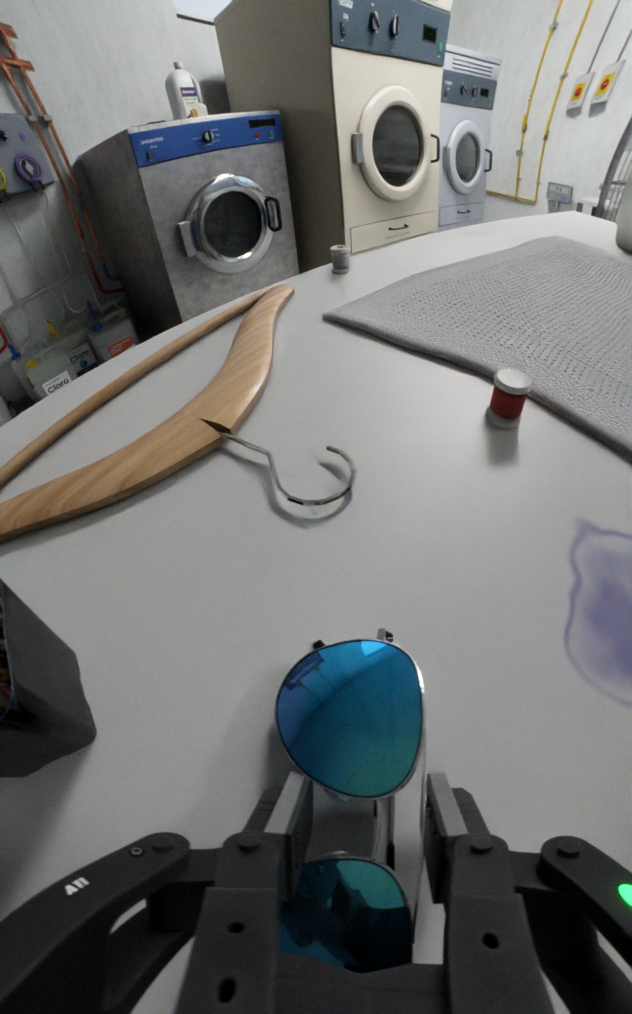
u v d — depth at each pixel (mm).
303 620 163
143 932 57
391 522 191
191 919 59
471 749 125
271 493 209
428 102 1562
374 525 191
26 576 188
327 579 174
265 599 171
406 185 1859
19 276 1662
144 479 213
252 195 1588
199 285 1753
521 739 125
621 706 124
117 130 1510
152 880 56
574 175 2251
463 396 251
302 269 2262
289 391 268
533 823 105
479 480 203
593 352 278
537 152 2321
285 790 98
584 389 243
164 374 302
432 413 241
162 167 1257
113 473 214
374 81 1318
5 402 1944
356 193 1726
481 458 213
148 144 1148
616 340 294
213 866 67
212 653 157
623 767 110
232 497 210
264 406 259
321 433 237
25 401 2099
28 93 1255
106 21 1295
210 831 114
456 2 2105
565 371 259
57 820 114
